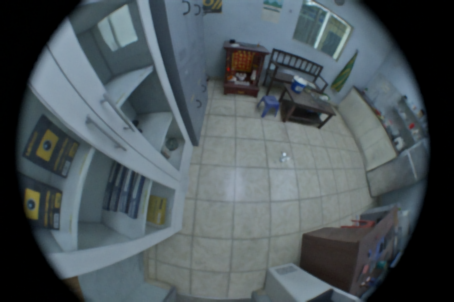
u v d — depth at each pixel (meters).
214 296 0.590
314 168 1.291
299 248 0.836
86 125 0.155
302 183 1.200
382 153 0.832
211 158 1.330
